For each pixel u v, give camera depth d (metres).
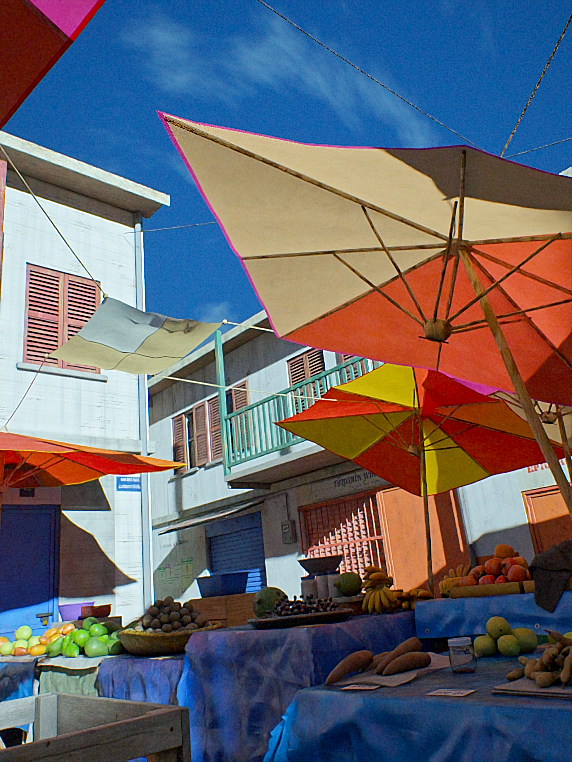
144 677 3.083
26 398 6.480
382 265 2.965
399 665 1.971
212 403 11.979
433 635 2.595
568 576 2.267
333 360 9.577
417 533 8.015
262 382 10.832
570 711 1.279
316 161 2.077
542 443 2.316
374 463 6.360
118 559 6.598
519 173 1.792
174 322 3.573
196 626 3.409
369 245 2.807
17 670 4.315
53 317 7.012
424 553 7.891
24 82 1.550
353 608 2.856
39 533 6.197
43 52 1.507
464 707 1.452
